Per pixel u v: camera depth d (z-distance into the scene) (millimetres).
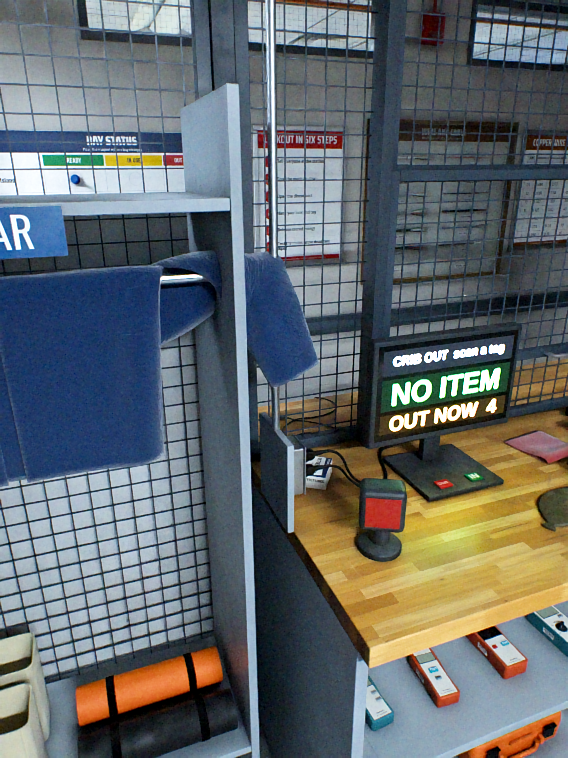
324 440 1533
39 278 894
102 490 1360
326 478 1328
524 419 1695
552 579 1031
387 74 1199
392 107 1228
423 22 2795
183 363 1347
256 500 1437
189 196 920
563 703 1283
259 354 1048
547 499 1267
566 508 1232
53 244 788
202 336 1199
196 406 1398
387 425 1300
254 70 2612
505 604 975
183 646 1568
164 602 1542
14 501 1312
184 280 981
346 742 1043
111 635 1517
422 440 1415
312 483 1330
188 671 1396
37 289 891
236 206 862
